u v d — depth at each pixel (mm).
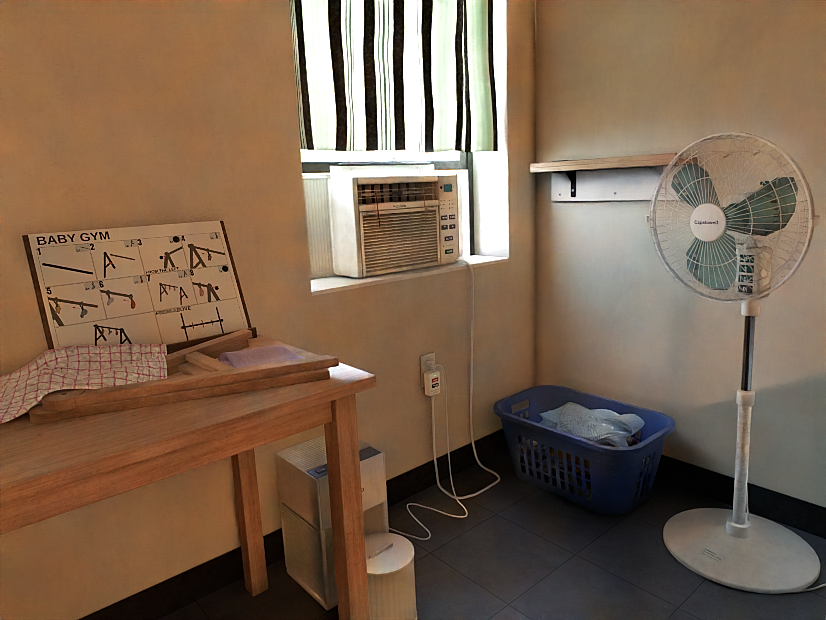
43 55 1224
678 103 1863
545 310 2396
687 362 1977
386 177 1921
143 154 1374
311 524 1521
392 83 1897
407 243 2029
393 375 1968
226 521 1632
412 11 1881
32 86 1218
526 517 1925
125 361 1237
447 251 2141
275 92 1569
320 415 1094
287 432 1052
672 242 1950
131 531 1465
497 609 1516
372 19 1862
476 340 2219
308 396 1019
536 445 2137
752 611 1469
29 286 1259
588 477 2062
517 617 1485
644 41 1913
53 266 1233
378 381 1929
